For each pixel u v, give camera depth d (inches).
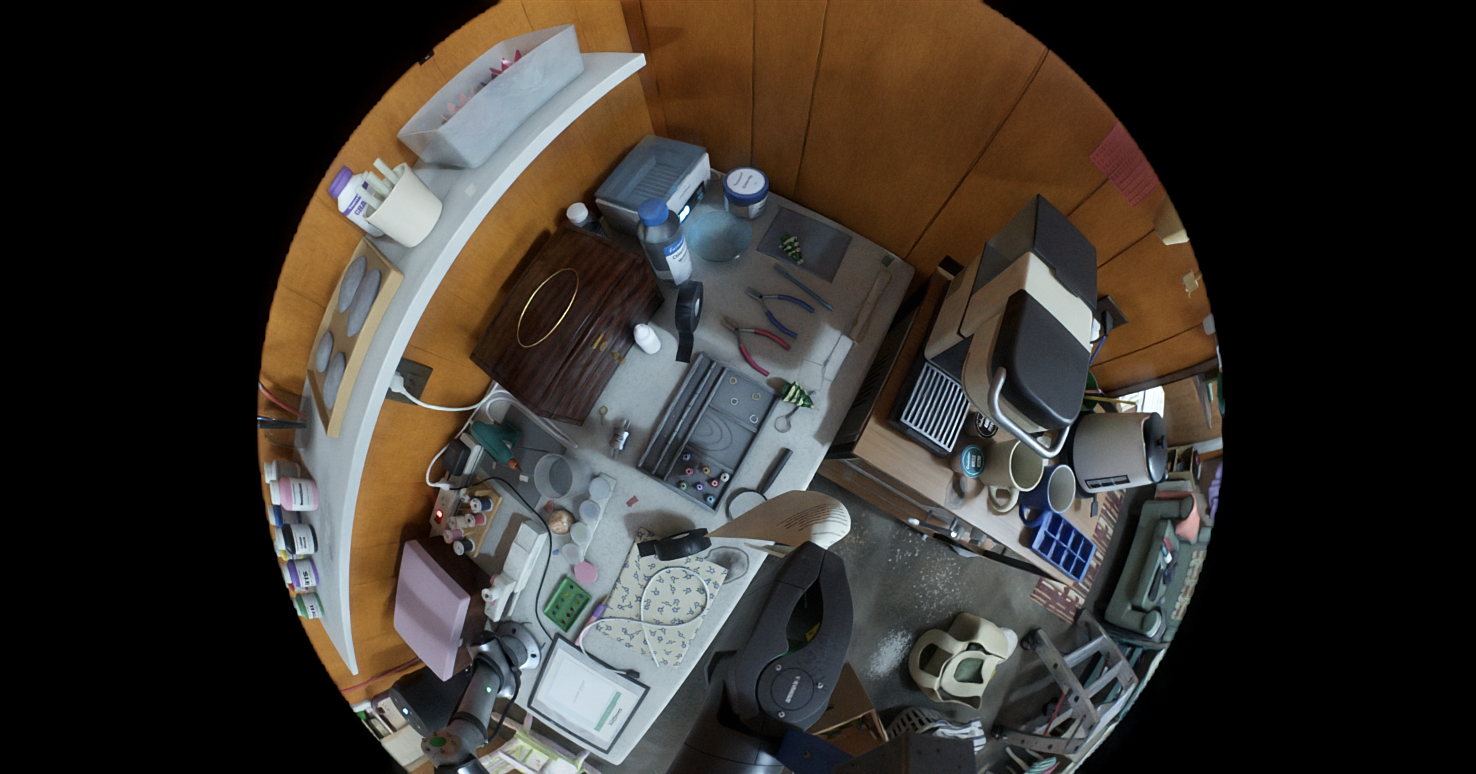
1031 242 16.21
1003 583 49.84
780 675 6.99
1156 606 30.66
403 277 8.38
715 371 24.18
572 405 21.08
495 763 29.30
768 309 24.83
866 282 25.04
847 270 25.15
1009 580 49.86
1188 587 19.37
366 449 8.38
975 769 2.76
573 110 9.34
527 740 36.54
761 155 23.10
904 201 20.39
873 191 21.16
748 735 6.33
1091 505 19.20
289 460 7.52
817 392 24.17
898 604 50.00
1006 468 17.71
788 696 6.72
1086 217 11.37
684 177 21.52
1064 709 37.29
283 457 6.85
